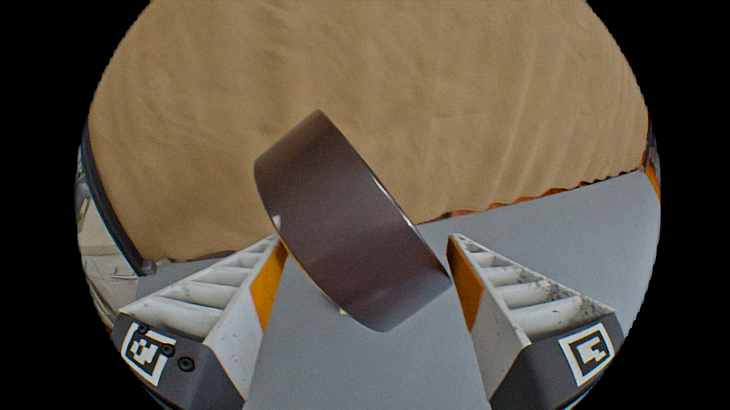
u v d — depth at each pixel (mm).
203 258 686
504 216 635
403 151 507
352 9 328
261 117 407
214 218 495
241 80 355
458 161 552
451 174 568
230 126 388
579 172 679
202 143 395
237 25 302
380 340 429
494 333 71
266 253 104
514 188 636
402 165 526
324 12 327
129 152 351
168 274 494
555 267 519
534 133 541
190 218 476
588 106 543
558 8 350
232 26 298
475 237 589
